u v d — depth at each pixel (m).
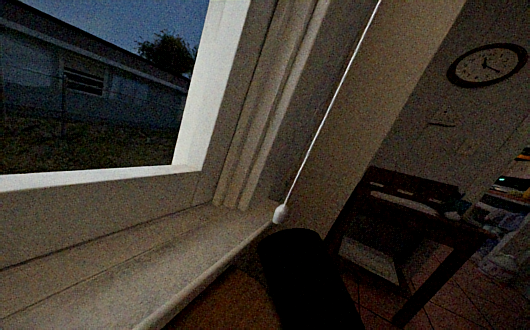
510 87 0.838
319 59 0.218
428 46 0.305
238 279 0.207
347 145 0.381
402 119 1.046
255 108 0.211
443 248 1.767
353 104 0.369
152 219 0.181
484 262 1.483
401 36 0.322
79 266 0.118
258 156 0.230
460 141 0.935
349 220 0.864
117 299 0.103
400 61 0.326
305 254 0.181
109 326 0.090
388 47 0.332
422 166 1.019
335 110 0.387
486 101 0.878
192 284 0.123
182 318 0.154
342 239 1.134
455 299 1.070
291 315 0.142
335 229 1.222
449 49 0.926
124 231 0.155
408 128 1.035
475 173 0.918
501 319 0.990
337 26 0.217
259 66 0.195
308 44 0.188
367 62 0.351
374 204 0.806
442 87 0.951
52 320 0.087
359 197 0.834
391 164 1.090
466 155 0.928
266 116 0.209
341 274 1.067
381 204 0.793
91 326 0.088
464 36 0.896
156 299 0.107
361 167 0.371
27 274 0.106
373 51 0.344
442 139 0.968
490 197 1.979
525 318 0.621
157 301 0.106
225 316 0.163
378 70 0.343
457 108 0.930
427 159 1.006
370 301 0.914
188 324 0.151
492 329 0.908
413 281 1.151
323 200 0.416
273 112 0.215
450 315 0.939
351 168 0.381
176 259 0.140
